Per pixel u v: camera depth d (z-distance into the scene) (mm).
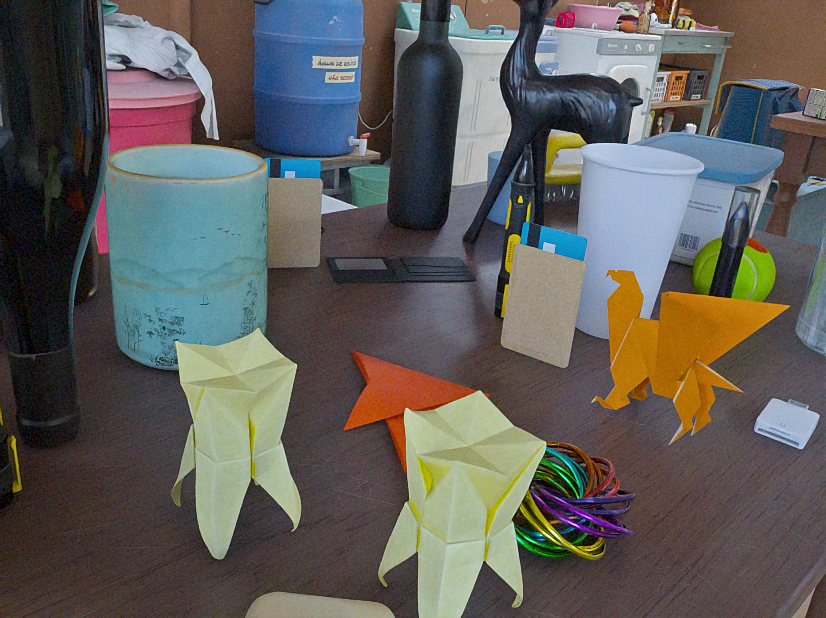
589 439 455
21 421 395
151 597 315
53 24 309
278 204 650
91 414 435
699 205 745
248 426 326
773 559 369
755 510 404
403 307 615
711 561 364
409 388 484
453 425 306
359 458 418
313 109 3111
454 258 723
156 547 341
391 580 335
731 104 2562
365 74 3831
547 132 747
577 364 547
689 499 408
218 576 329
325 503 380
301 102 3086
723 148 837
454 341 565
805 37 5273
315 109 3113
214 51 3215
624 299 480
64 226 348
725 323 444
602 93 683
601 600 334
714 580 352
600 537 347
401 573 339
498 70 3645
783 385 543
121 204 451
